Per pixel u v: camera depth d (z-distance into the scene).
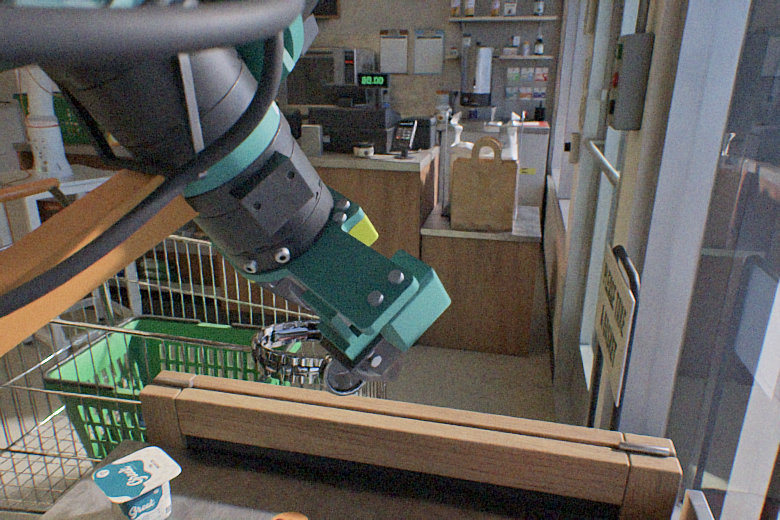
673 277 1.004
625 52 1.024
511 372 2.508
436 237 2.545
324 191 0.246
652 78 0.999
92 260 0.172
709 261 0.830
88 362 1.183
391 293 0.206
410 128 2.473
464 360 2.605
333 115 2.639
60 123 2.791
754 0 0.749
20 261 0.184
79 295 0.191
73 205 0.202
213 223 0.221
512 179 2.415
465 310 2.627
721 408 0.741
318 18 4.438
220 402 0.608
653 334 1.091
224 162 0.199
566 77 4.092
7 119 5.538
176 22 0.070
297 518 0.542
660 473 0.515
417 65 4.443
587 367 2.024
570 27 3.984
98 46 0.062
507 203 2.456
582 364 2.061
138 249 0.202
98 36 0.062
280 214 0.213
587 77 2.033
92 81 0.173
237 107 0.197
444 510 0.555
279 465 0.614
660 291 1.062
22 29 0.056
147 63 0.172
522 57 4.077
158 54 0.069
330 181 2.531
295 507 0.557
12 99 5.642
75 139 2.812
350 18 4.457
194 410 0.616
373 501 0.565
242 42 0.083
